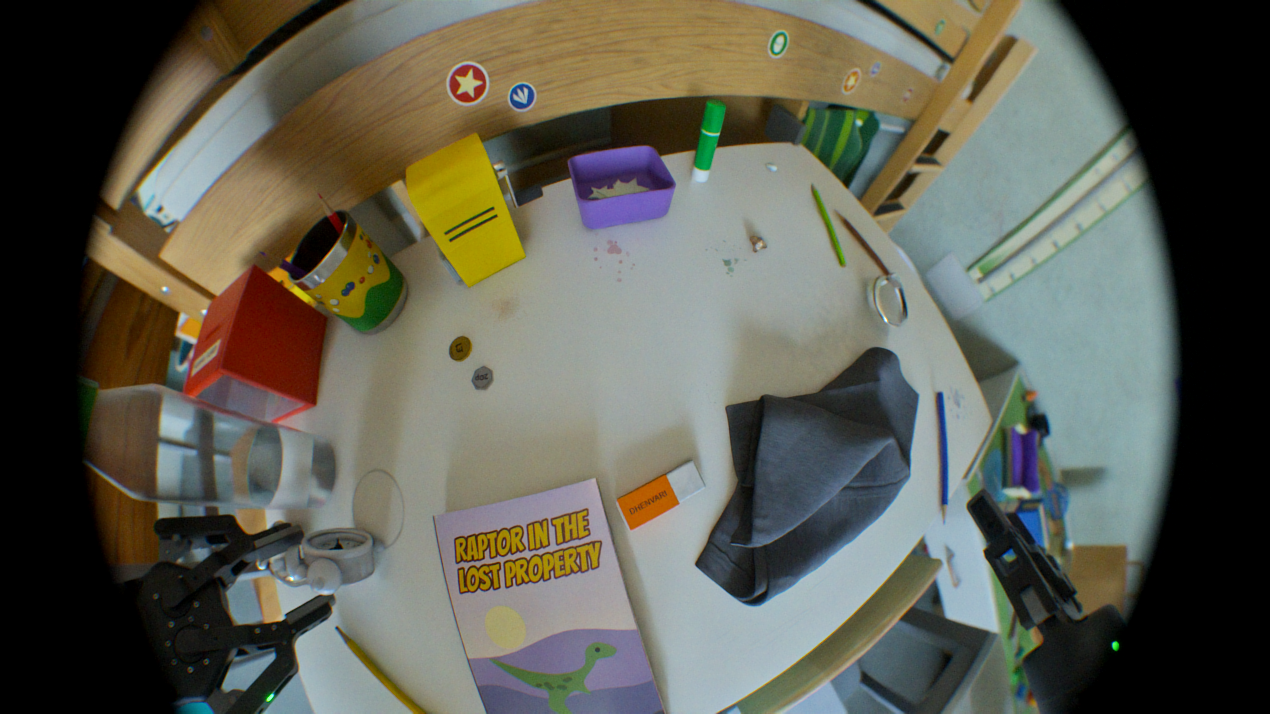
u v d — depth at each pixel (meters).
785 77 0.282
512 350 0.229
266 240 0.167
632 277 0.255
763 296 0.253
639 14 0.181
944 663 0.548
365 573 0.139
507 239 0.230
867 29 0.227
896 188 0.850
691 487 0.186
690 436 0.209
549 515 0.174
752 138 0.470
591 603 0.155
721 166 0.322
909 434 0.204
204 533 0.059
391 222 0.995
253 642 0.051
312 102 0.114
